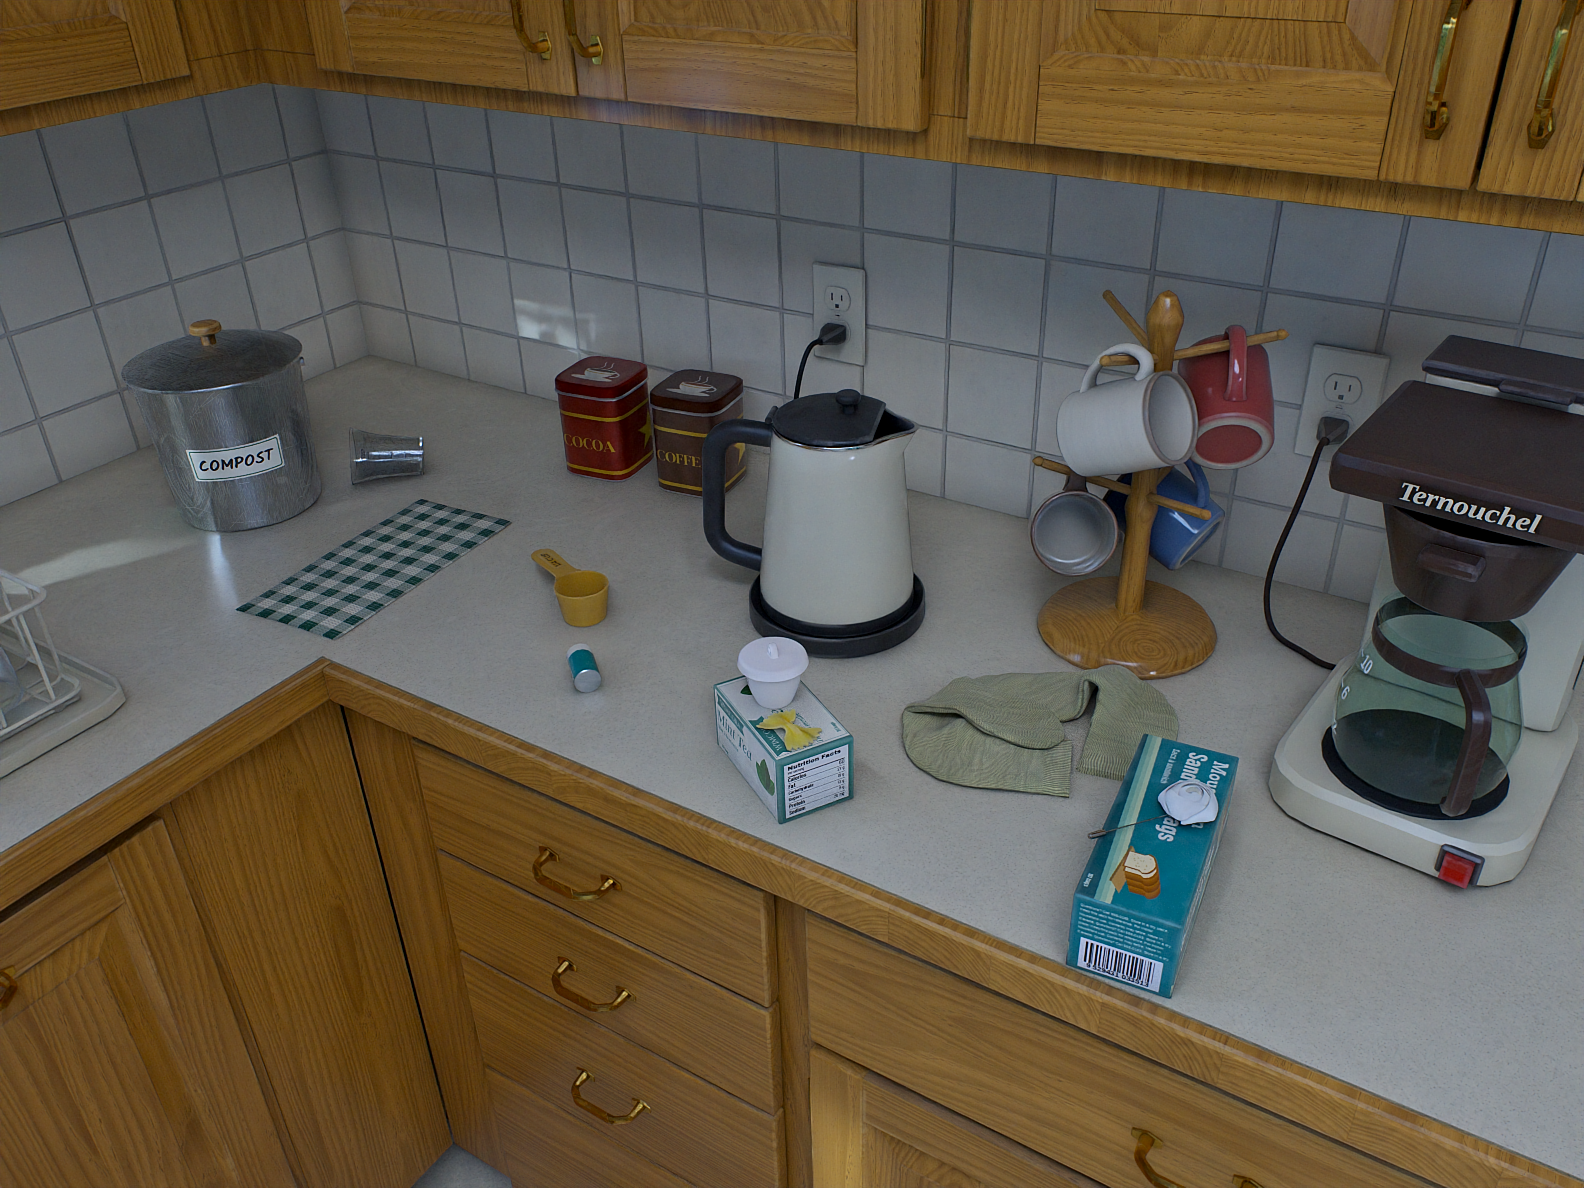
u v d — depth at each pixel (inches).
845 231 57.52
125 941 47.34
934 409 59.28
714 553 57.26
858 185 56.14
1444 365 39.19
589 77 45.81
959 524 59.01
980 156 40.26
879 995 42.09
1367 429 36.60
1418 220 45.08
